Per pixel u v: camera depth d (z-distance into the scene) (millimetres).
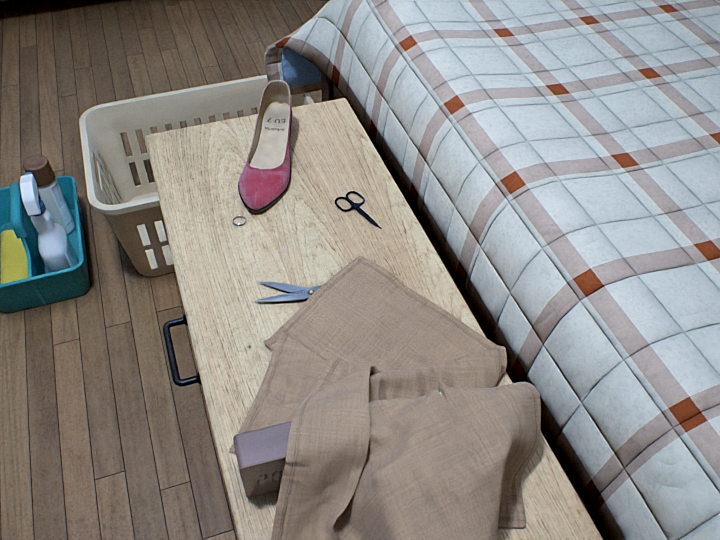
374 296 920
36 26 2276
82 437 1263
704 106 1055
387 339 875
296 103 1648
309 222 1022
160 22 2310
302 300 920
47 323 1438
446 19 1182
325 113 1210
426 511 638
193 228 1006
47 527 1146
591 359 756
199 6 2394
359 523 693
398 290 933
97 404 1311
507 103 1011
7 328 1425
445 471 653
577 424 793
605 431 744
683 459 655
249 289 930
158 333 1430
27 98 1990
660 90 1080
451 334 885
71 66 2112
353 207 1041
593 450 771
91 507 1173
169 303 1485
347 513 704
